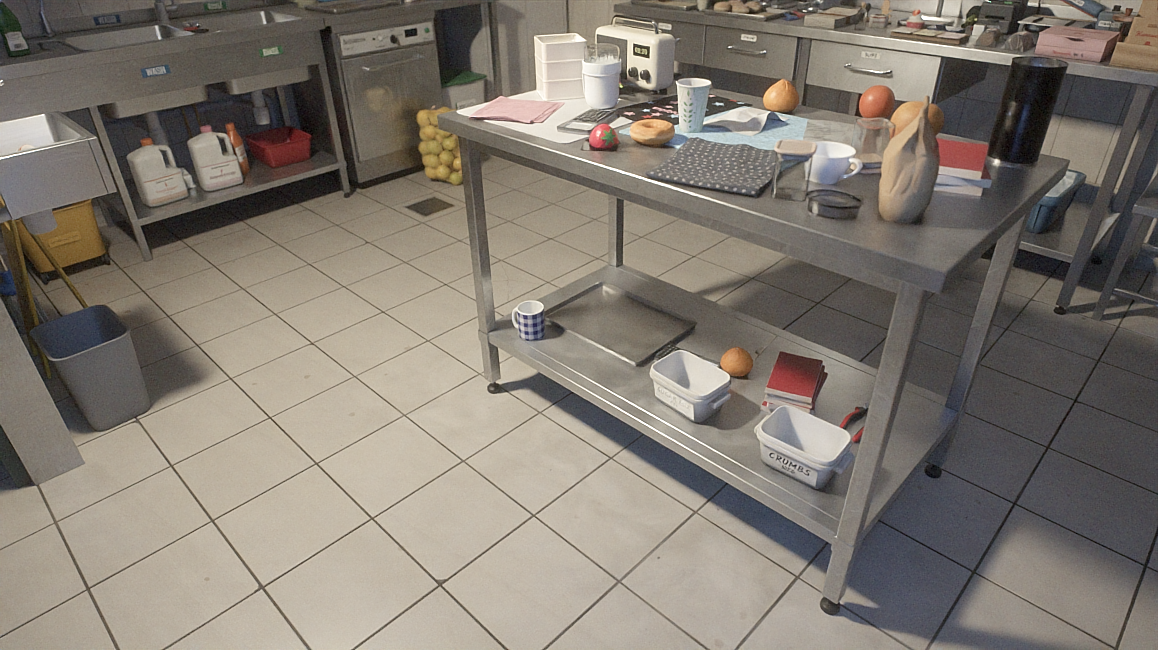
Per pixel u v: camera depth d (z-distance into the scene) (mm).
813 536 1771
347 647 1529
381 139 3763
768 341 2090
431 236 3332
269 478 1975
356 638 1547
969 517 1812
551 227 3397
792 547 1743
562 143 1610
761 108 1837
